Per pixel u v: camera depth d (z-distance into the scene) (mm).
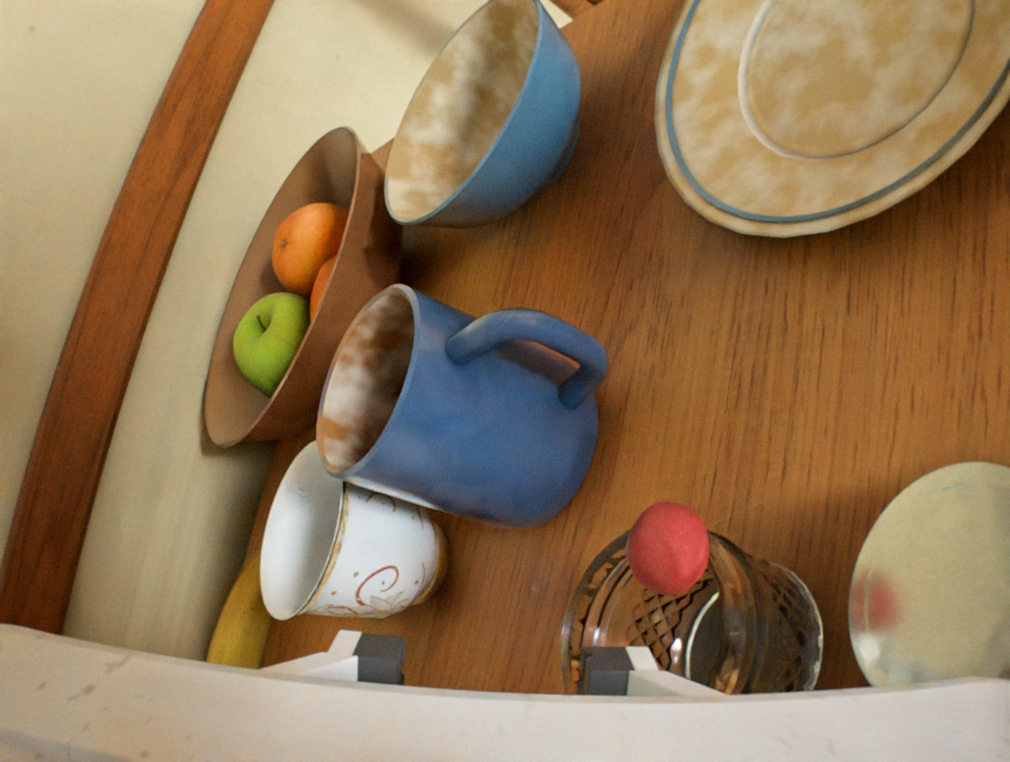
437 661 391
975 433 207
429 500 336
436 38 832
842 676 217
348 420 371
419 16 824
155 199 644
